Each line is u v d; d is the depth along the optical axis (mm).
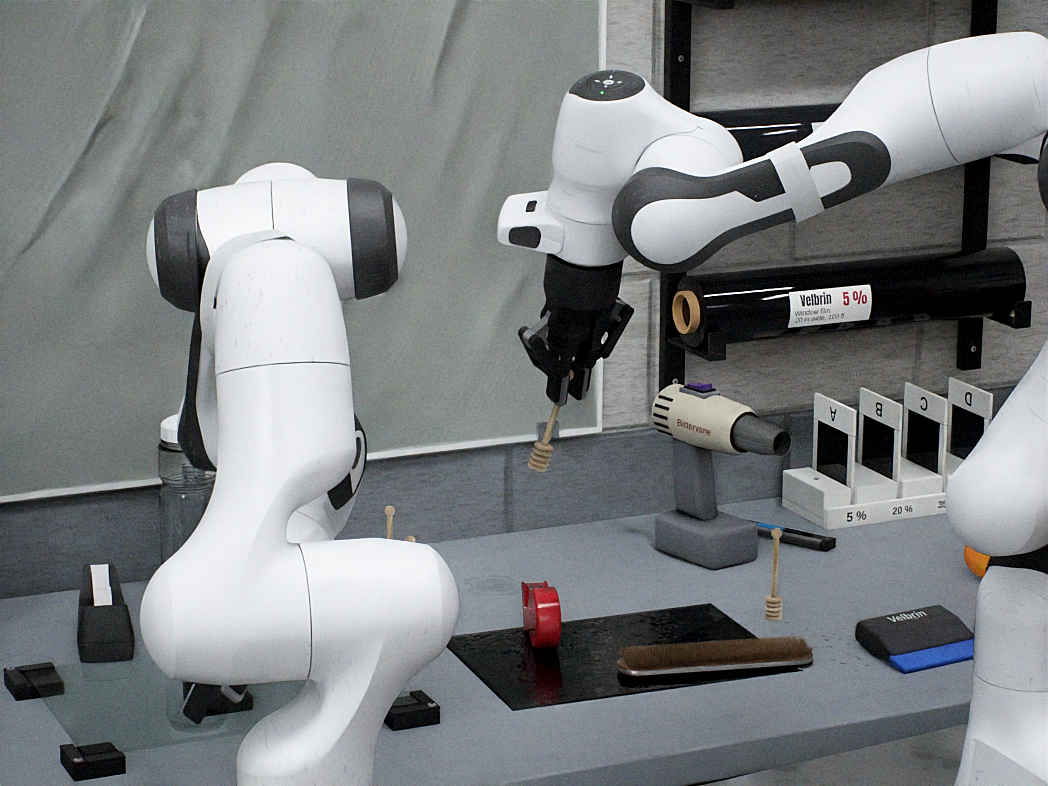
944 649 3023
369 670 2147
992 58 2382
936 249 3651
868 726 2850
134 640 3003
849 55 3523
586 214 2550
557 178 2559
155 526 3272
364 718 2162
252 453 2143
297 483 2140
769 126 3370
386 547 2170
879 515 3515
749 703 2889
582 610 3179
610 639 3082
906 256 3540
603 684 2942
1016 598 2543
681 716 2852
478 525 3457
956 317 3562
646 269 3472
